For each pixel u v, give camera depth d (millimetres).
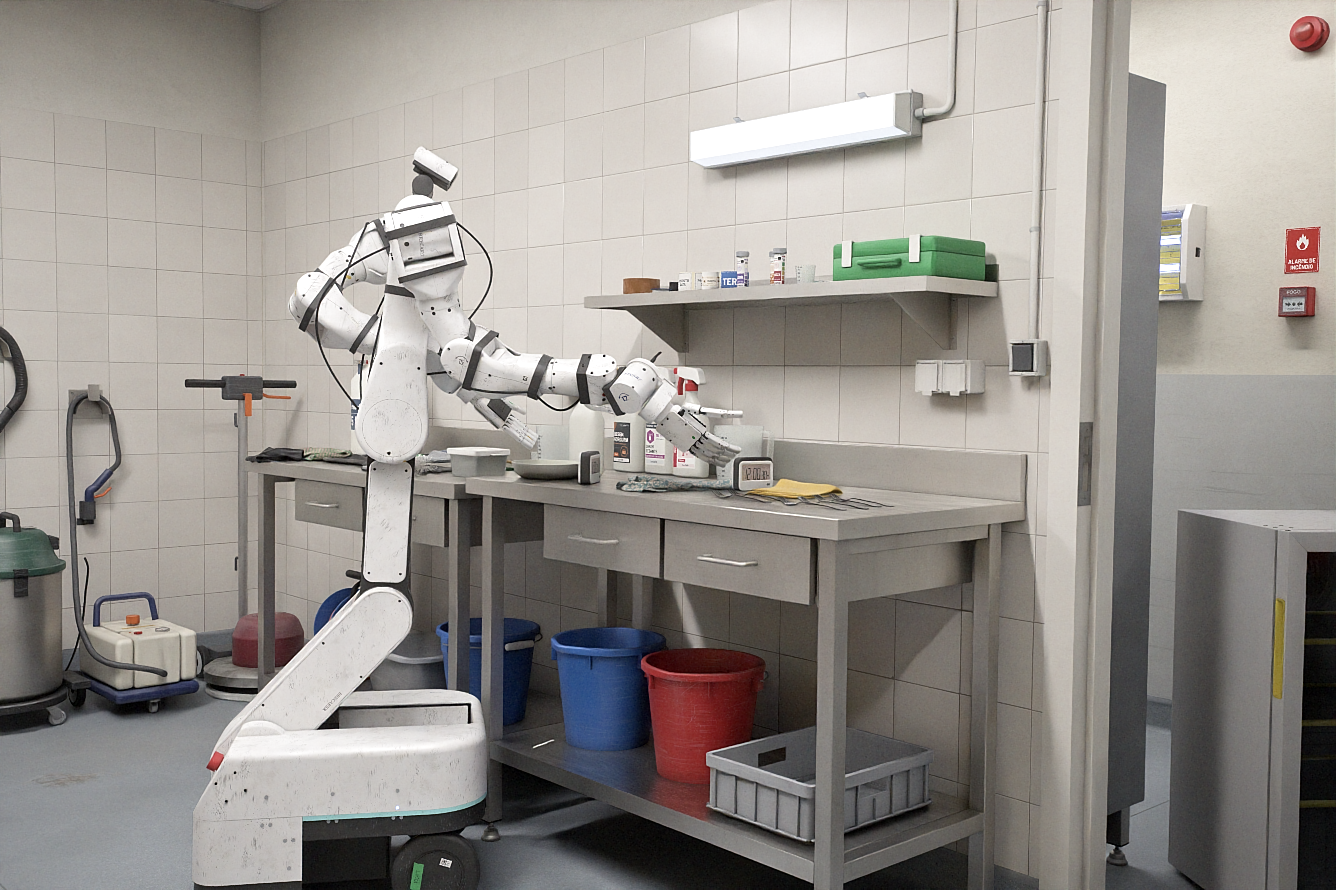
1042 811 2742
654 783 2922
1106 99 2658
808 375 3199
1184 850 3070
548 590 3997
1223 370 4198
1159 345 4353
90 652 4378
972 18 2831
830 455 3126
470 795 2806
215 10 5204
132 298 5036
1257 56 4101
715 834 2652
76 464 4926
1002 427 2798
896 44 2981
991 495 2798
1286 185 4044
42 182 4806
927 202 2927
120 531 5044
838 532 2357
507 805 3533
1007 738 2807
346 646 2864
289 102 5163
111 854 3155
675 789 2881
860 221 3069
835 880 2440
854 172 3079
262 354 5392
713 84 3418
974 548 2857
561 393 2772
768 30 3271
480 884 2984
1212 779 2947
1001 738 2818
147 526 5112
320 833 2717
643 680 3179
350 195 4831
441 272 2698
